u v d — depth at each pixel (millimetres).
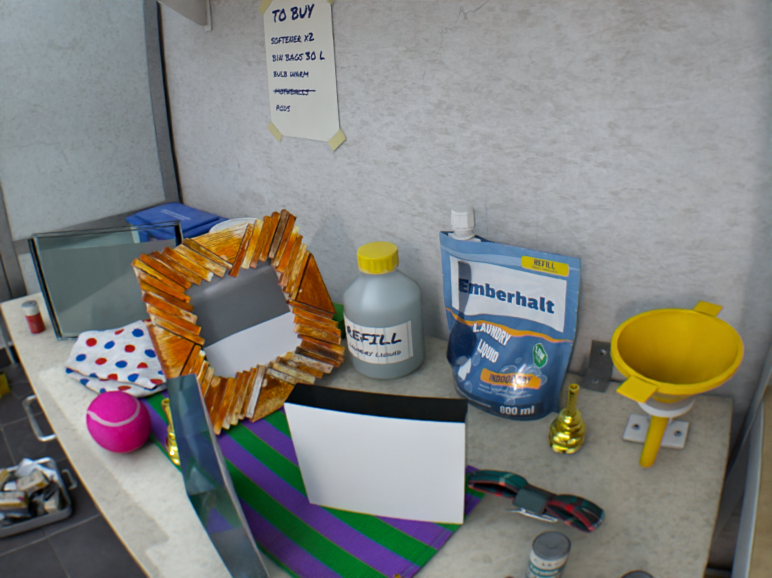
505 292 398
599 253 409
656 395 231
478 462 312
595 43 403
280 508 269
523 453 312
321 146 652
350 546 228
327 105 634
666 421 244
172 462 313
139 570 598
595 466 275
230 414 369
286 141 702
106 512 238
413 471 249
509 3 457
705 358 249
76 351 456
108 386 406
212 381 377
